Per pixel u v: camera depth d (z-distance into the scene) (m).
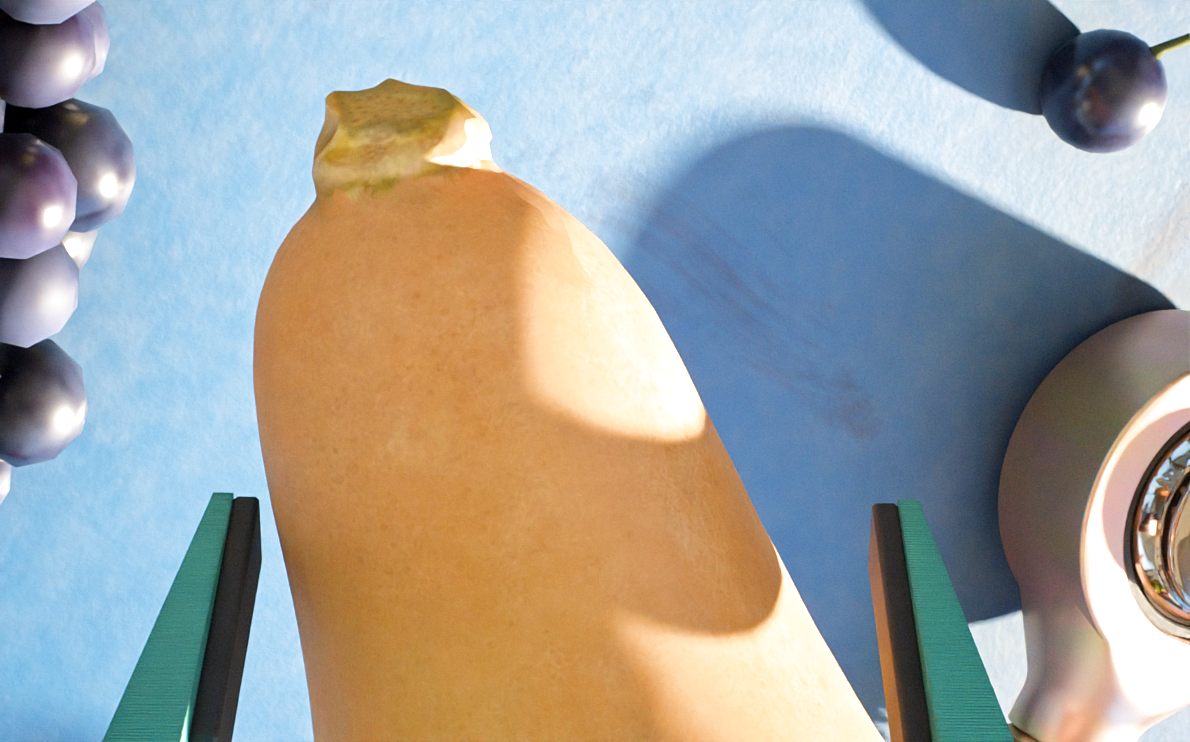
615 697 0.231
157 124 0.343
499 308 0.233
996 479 0.403
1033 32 0.387
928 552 0.244
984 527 0.404
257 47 0.345
